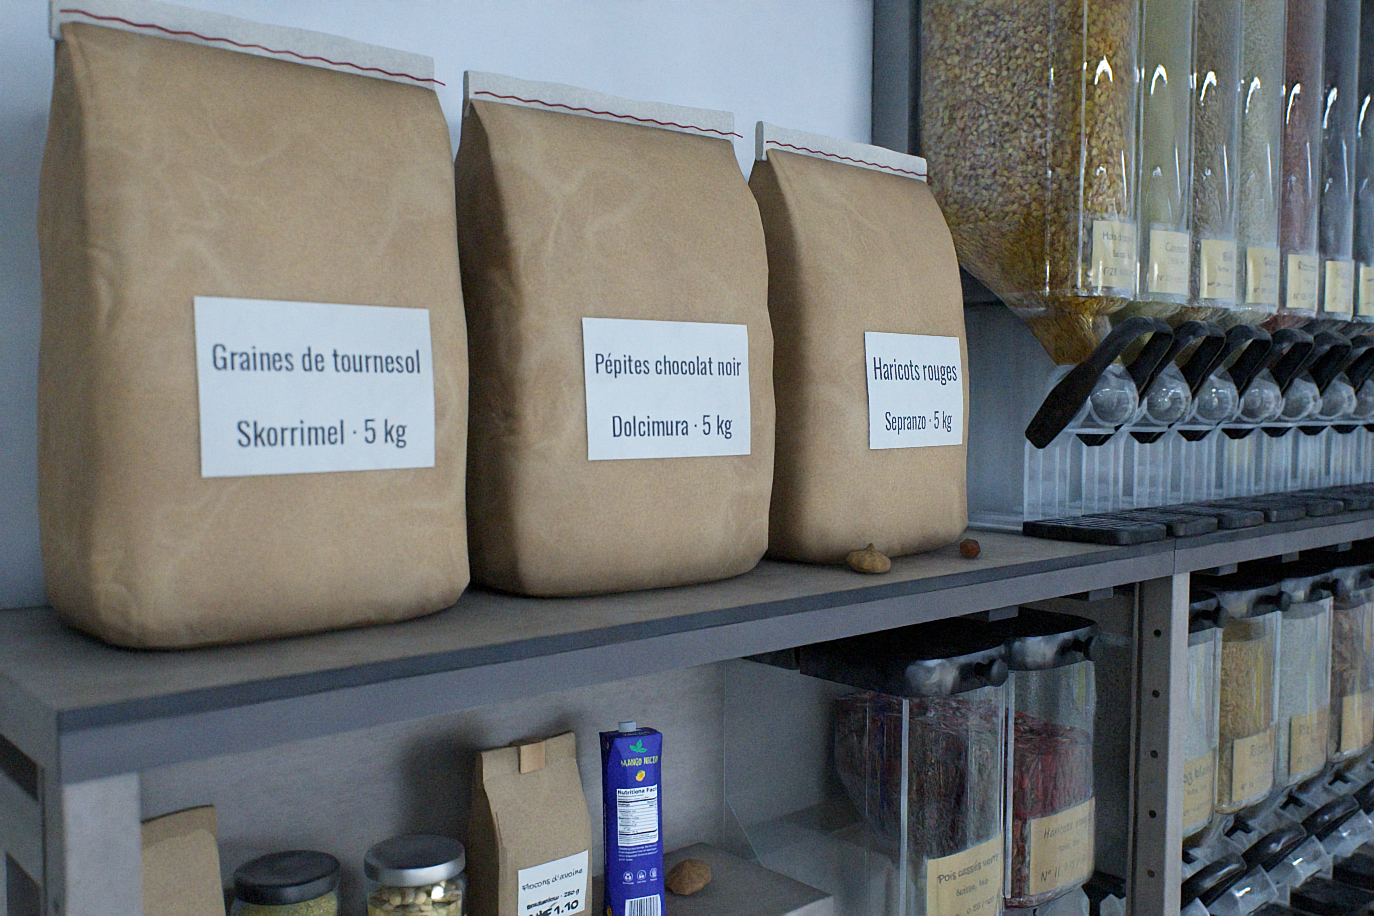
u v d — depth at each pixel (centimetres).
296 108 78.5
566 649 78.0
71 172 70.8
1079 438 136.4
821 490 106.1
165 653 71.4
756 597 91.8
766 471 100.0
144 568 69.2
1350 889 194.4
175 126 72.1
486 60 109.5
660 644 83.2
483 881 97.5
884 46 141.6
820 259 105.9
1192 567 131.7
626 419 90.4
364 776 102.0
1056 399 127.4
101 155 69.5
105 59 71.8
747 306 98.5
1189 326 130.3
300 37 81.3
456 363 82.4
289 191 75.2
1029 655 119.9
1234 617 148.0
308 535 74.9
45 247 73.9
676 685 124.1
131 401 68.7
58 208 71.9
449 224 83.0
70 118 71.9
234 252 71.8
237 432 71.3
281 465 73.1
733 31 128.7
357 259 77.4
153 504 69.1
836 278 106.1
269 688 65.4
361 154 79.8
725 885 116.0
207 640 72.1
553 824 98.7
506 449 88.1
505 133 90.5
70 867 59.6
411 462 79.3
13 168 85.3
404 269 79.6
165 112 72.2
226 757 94.3
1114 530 123.8
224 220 71.7
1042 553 117.6
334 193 77.2
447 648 73.2
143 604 69.5
